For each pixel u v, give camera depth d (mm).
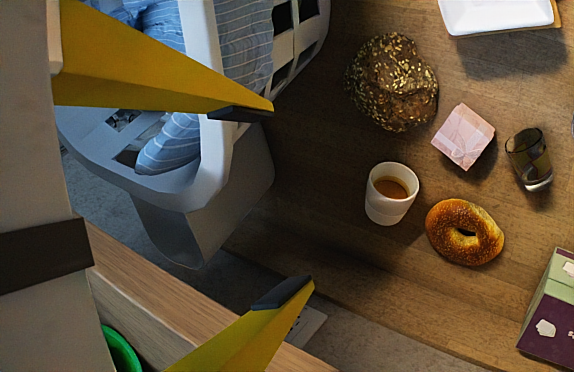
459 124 461
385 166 574
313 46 552
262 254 750
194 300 229
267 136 703
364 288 671
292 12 431
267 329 118
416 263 648
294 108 639
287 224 786
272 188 760
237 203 650
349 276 694
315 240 763
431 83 477
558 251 476
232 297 697
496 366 526
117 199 938
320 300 680
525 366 515
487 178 507
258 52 374
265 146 698
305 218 749
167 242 688
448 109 495
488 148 487
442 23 444
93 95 85
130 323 259
